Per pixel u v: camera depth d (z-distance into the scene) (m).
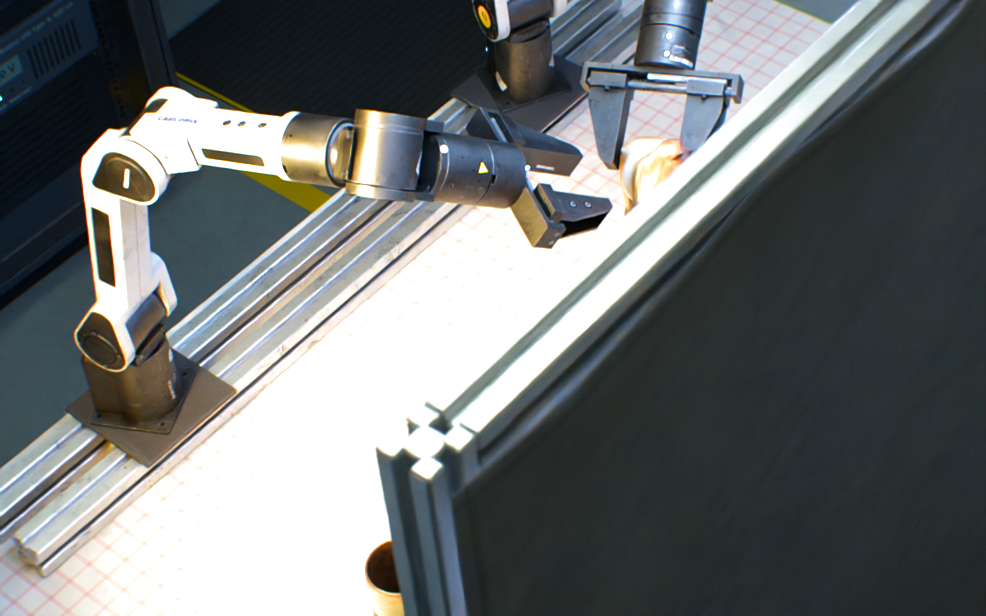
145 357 2.013
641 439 0.888
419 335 2.195
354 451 2.089
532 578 0.857
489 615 0.844
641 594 0.970
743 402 0.981
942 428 1.241
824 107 0.916
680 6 1.846
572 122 2.416
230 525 2.035
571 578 0.887
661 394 0.886
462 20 3.907
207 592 1.980
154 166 1.738
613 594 0.935
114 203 1.832
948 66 0.971
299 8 3.975
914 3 0.959
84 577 2.005
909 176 0.995
